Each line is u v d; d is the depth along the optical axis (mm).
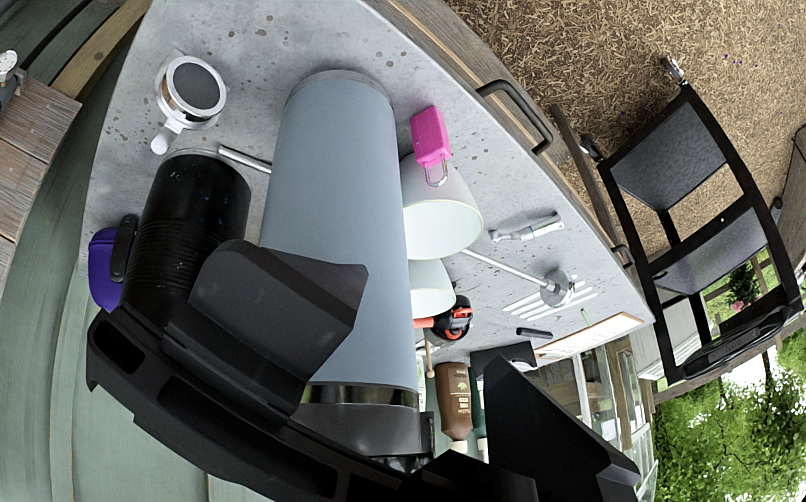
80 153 557
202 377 64
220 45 216
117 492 368
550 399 121
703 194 1868
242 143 295
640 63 1130
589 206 1920
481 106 283
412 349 167
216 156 298
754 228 908
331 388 132
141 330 63
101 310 58
